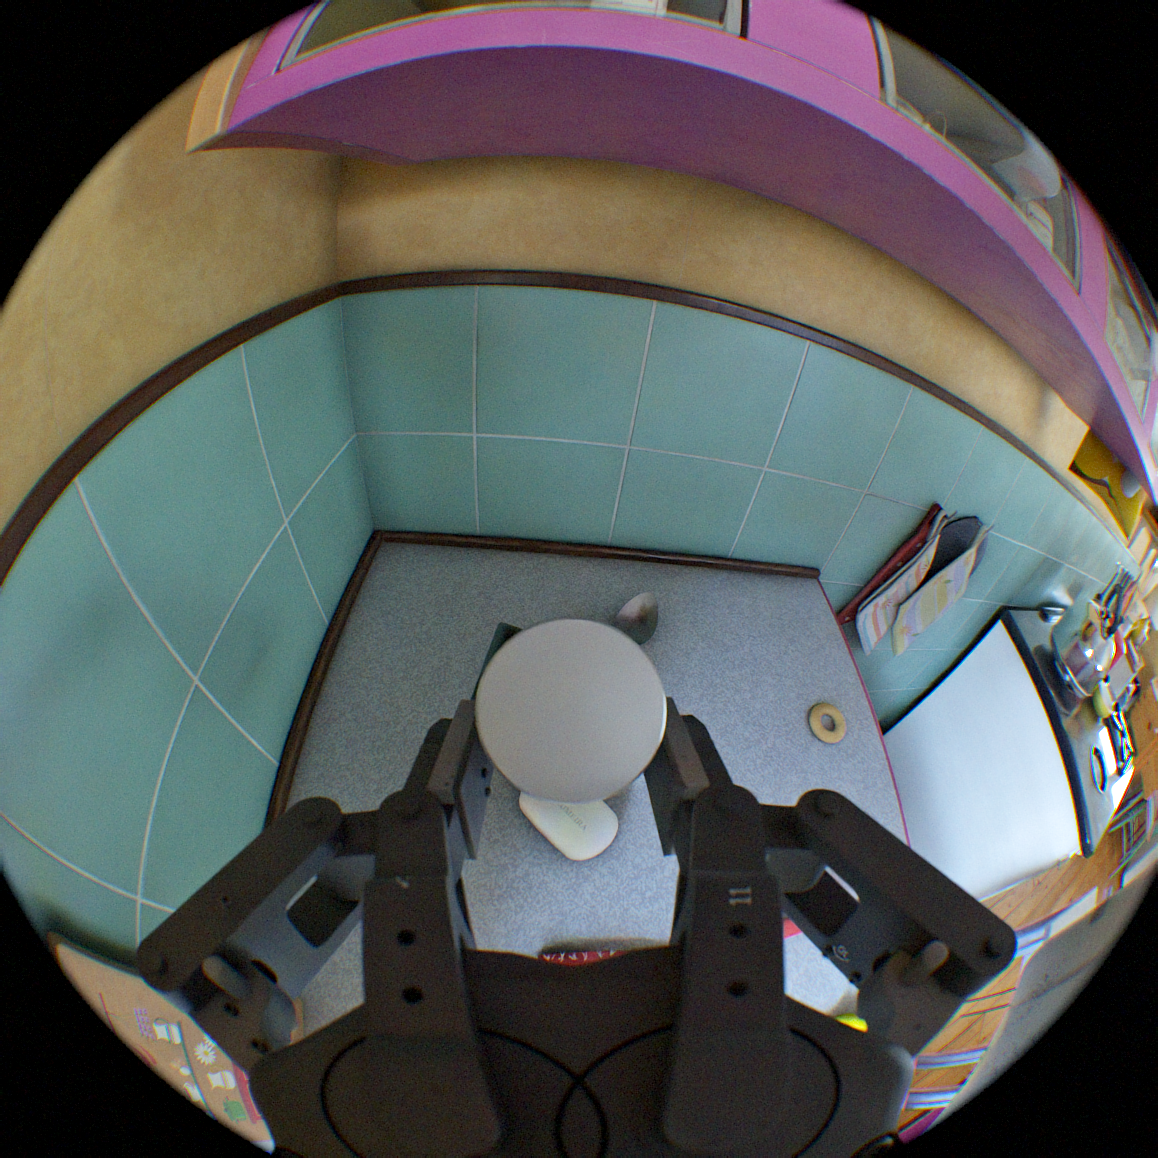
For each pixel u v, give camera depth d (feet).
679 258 0.943
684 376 1.193
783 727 1.235
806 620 1.576
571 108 0.313
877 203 0.360
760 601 1.620
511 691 0.288
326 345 0.966
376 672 1.220
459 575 1.540
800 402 1.221
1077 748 1.044
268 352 0.712
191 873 0.456
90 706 0.304
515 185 0.782
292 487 0.965
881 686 2.575
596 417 1.302
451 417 1.290
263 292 0.627
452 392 1.227
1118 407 0.229
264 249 0.553
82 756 0.258
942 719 2.334
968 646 2.292
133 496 0.410
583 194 0.810
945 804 2.081
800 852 0.199
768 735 1.213
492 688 0.287
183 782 0.521
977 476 1.322
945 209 0.219
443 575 1.531
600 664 0.298
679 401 1.254
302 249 0.694
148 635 0.474
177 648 0.558
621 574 1.635
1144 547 1.350
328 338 0.964
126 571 0.412
